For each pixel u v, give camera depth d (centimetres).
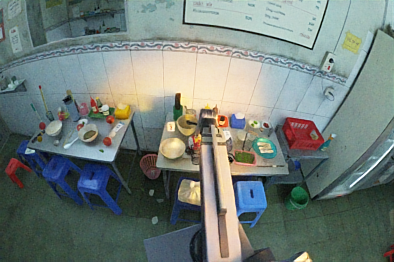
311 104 134.9
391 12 42.3
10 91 102.0
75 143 112.2
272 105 139.7
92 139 111.2
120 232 128.5
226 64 115.3
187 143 123.0
